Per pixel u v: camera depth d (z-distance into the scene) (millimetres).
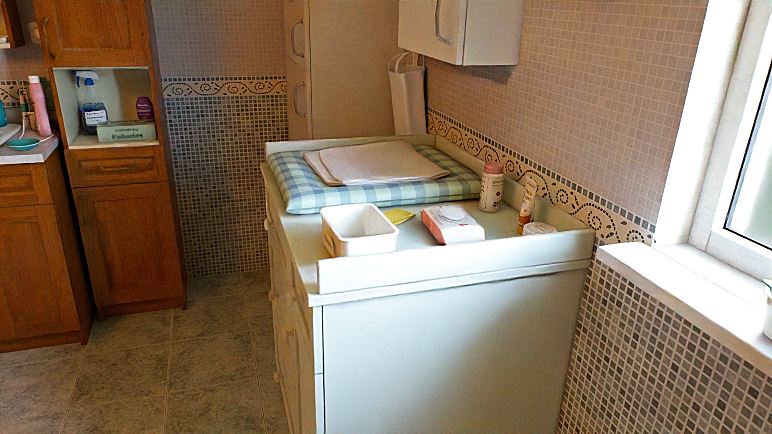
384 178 1537
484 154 1669
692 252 1036
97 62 2107
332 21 2097
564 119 1276
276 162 1669
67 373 2183
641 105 1045
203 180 2740
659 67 995
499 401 1323
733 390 911
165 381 2154
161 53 2468
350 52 2162
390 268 1072
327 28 2101
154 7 2391
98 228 2350
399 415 1240
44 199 2067
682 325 1001
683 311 869
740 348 778
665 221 1042
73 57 2077
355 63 2185
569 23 1226
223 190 2790
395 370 1187
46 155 2040
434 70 1971
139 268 2464
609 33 1109
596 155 1181
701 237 1045
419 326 1161
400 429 1258
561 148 1298
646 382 1103
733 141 962
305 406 1400
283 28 2584
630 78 1066
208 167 2723
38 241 2124
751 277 949
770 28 887
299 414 1505
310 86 2167
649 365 1090
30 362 2239
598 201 1189
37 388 2098
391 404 1220
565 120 1273
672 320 1022
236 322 2544
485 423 1337
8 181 2010
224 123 2667
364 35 2154
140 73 2467
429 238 1303
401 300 1121
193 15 2449
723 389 930
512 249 1146
